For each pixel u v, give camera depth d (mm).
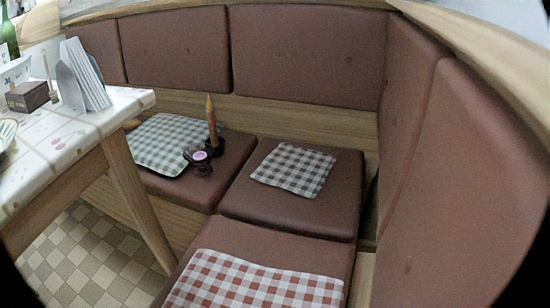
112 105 358
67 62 320
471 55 108
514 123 85
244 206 568
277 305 324
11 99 343
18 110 352
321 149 752
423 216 170
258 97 803
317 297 335
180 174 667
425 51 234
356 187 603
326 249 453
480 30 95
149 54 867
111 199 864
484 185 90
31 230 231
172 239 813
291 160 704
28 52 851
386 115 484
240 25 713
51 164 229
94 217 1009
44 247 770
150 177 652
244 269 392
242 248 465
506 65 71
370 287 400
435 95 191
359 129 778
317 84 720
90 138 291
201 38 771
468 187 107
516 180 65
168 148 714
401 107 341
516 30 138
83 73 329
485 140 97
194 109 959
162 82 904
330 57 673
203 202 587
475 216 91
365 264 452
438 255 119
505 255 55
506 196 68
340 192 593
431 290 108
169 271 586
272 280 370
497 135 88
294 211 550
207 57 795
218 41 758
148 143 739
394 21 452
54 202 283
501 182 75
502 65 74
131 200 435
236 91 818
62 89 352
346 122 783
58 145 257
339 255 437
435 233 136
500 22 166
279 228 534
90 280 699
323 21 635
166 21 783
